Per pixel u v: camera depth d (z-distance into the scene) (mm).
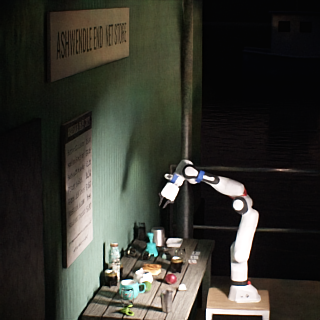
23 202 3945
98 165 5585
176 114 9012
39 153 4166
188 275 5959
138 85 6848
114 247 5757
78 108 4999
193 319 6577
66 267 4777
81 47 4914
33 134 4058
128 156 6566
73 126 4800
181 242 6655
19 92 3927
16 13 3851
